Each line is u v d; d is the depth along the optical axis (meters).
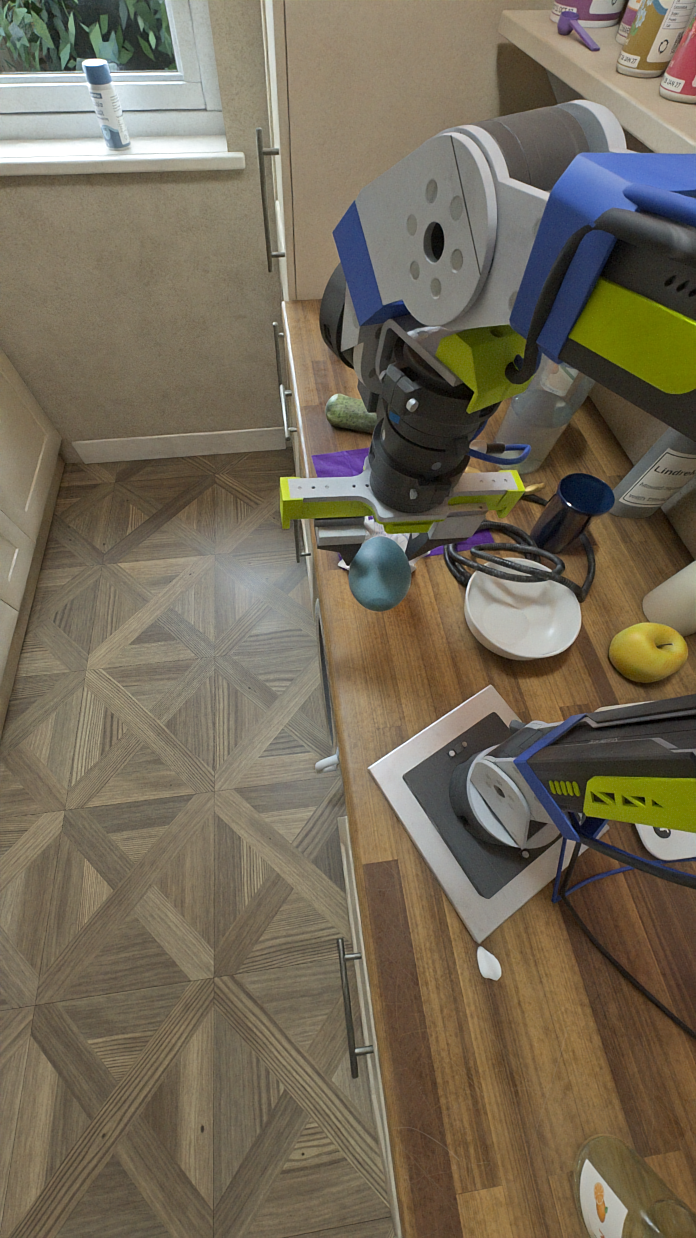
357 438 0.754
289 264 0.907
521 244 0.134
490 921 0.414
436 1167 0.347
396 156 0.775
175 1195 0.920
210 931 1.138
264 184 0.815
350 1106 0.987
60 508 1.824
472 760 0.420
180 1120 0.973
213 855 1.222
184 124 1.148
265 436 1.932
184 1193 0.921
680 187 0.107
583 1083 0.371
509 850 0.430
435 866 0.436
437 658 0.557
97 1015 1.056
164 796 1.293
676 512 0.660
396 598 0.361
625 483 0.636
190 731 1.386
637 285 0.111
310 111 0.714
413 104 0.720
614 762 0.210
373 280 0.190
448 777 0.462
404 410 0.212
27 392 1.605
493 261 0.144
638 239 0.100
